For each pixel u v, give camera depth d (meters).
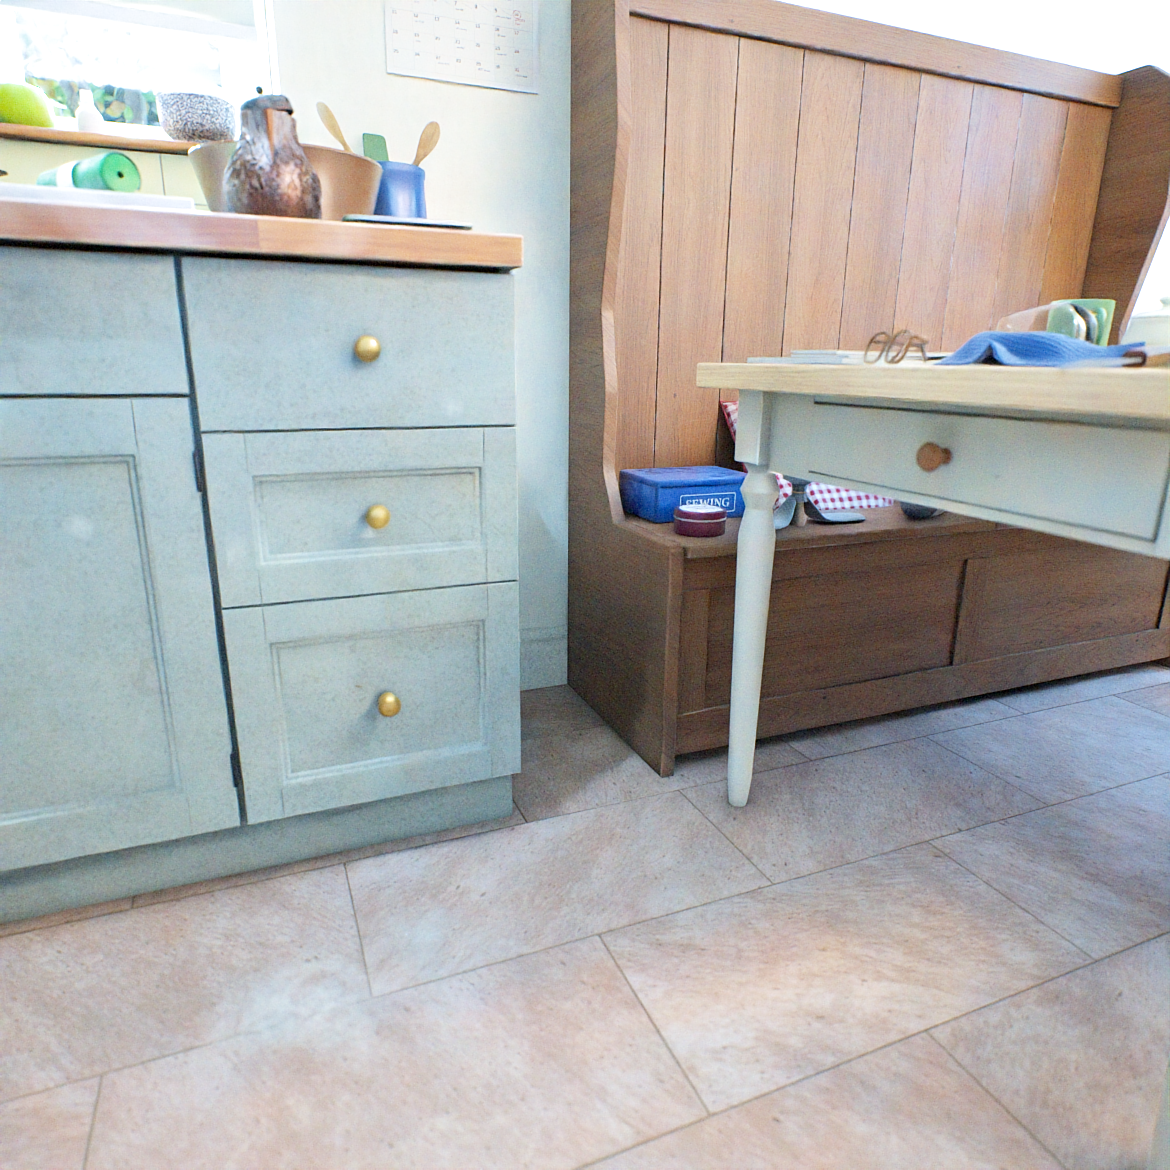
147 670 1.040
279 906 1.144
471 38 1.509
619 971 1.029
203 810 1.107
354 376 1.037
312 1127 0.815
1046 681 1.993
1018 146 1.995
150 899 1.155
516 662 1.236
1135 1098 0.858
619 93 1.407
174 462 0.982
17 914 1.105
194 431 1.001
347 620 1.117
